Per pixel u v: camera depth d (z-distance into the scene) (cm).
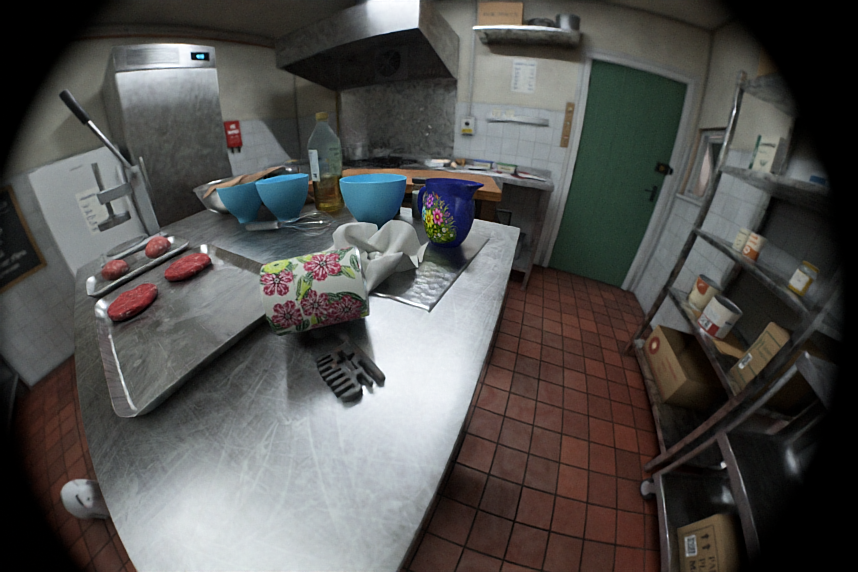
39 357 75.7
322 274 21.0
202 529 9.4
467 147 211.3
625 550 50.5
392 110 218.0
